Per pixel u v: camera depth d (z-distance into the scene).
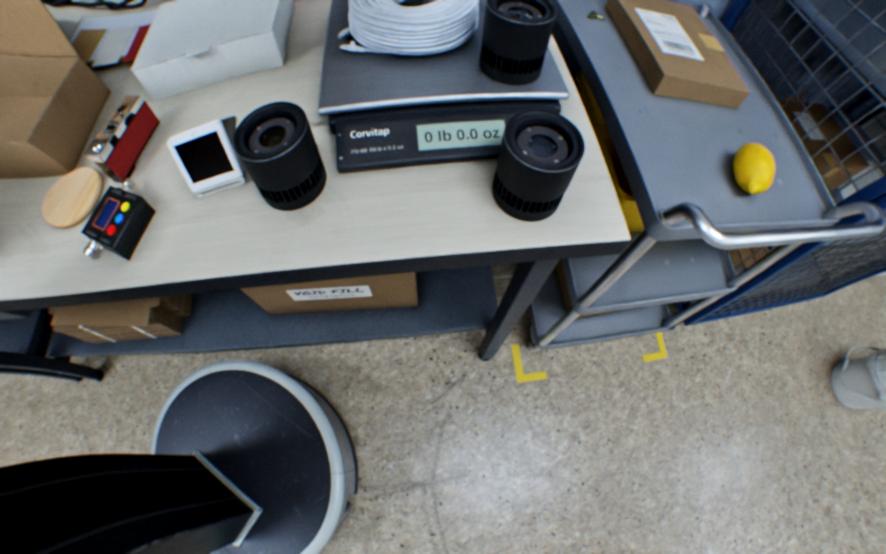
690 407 1.235
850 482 1.123
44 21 0.404
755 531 1.056
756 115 0.637
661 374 1.276
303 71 0.499
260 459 0.879
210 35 0.440
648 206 0.512
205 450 0.871
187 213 0.409
